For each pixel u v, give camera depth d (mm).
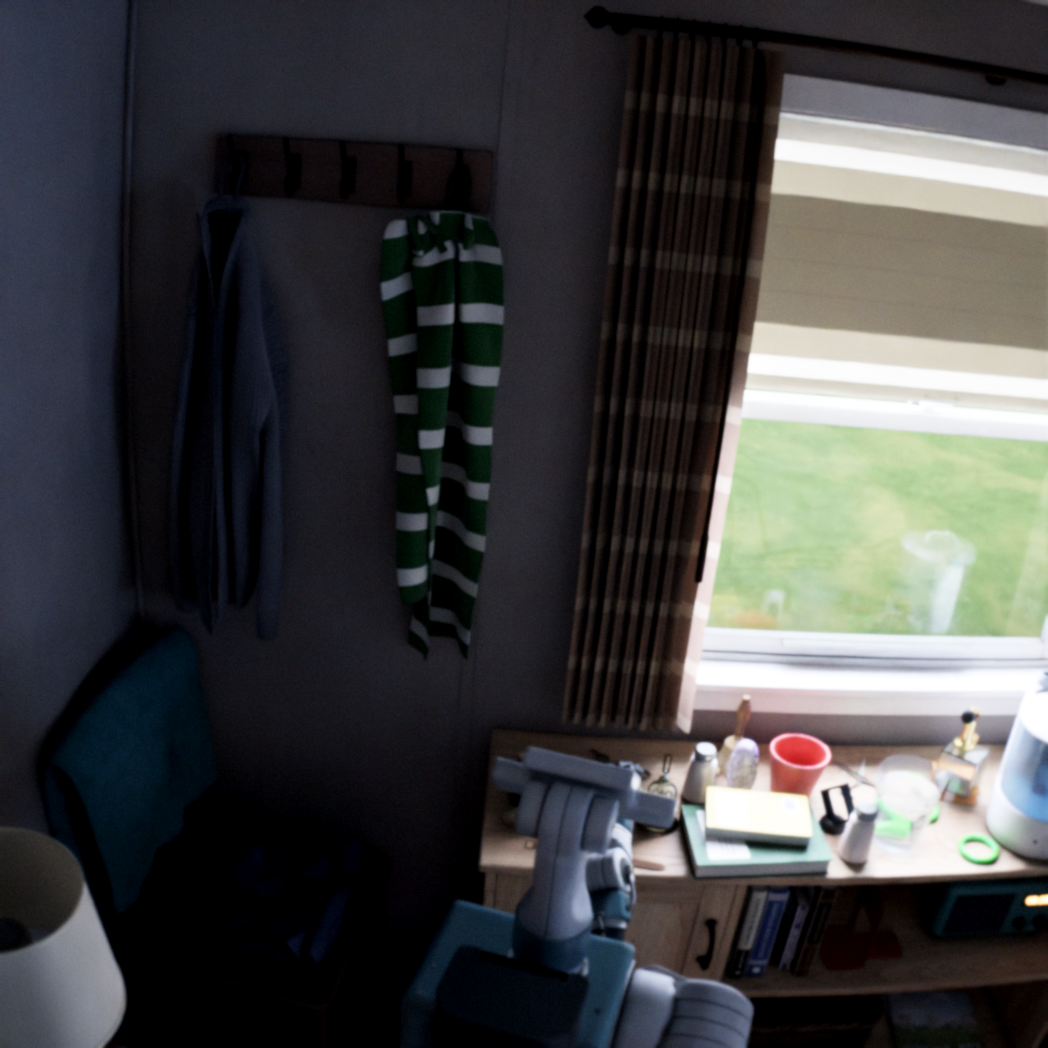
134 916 1621
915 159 1663
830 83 1593
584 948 887
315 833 1831
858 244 1700
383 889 1878
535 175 1657
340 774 1977
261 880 1681
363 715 1936
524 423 1769
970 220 1685
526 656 1891
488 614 1869
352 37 1602
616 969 915
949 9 1566
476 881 2048
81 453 1587
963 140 1676
